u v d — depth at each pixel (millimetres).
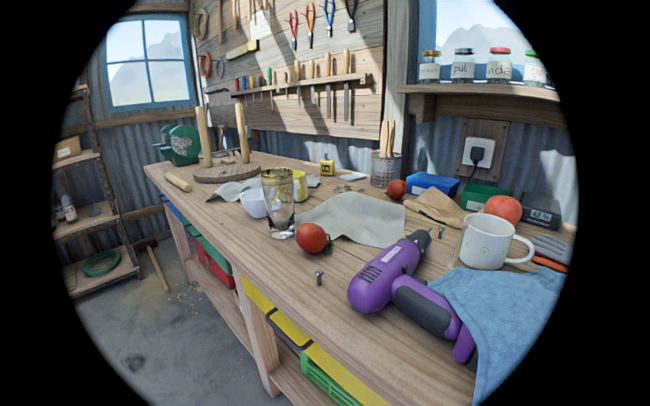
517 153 658
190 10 1769
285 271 414
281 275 404
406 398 217
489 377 179
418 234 423
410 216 592
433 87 601
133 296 1457
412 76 782
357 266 420
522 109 566
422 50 717
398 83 780
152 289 1532
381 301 298
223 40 1518
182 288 1552
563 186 573
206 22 1593
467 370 229
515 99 572
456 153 785
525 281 245
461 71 571
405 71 749
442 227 485
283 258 449
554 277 328
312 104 1105
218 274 1324
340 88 965
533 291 229
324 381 748
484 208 577
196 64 1940
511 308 214
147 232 2078
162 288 1546
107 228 1770
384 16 747
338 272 406
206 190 840
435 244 473
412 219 579
